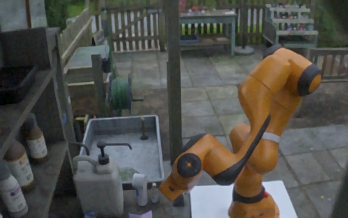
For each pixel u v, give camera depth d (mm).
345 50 3420
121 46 6796
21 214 900
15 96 892
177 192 1011
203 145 957
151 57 6046
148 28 6166
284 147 3278
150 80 5024
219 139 3478
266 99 948
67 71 3384
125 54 6277
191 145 971
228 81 4910
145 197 1392
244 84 972
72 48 4248
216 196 1439
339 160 3000
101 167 1236
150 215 1336
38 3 1577
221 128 3680
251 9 6218
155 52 6318
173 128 2267
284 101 1091
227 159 949
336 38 6616
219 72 5261
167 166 3065
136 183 1343
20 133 1281
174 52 2036
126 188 1581
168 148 3346
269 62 959
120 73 5342
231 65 5550
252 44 6536
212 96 4445
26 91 968
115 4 5904
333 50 3408
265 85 943
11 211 882
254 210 1247
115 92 2512
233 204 1289
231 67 5461
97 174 1236
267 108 955
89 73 3627
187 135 3569
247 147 950
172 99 2172
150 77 5137
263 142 1099
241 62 5682
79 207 1386
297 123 3718
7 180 852
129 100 2541
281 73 947
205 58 5905
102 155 1246
